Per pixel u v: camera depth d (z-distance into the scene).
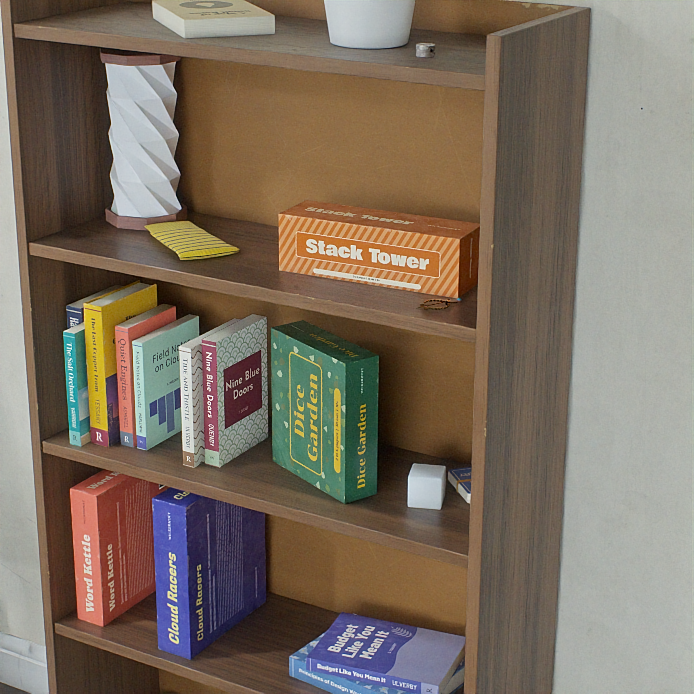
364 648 2.454
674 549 2.332
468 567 2.160
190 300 2.631
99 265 2.344
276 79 2.414
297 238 2.246
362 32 2.090
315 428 2.331
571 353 2.322
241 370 2.431
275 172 2.466
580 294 2.285
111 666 2.801
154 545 2.489
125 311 2.467
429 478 2.278
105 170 2.535
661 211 2.184
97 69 2.472
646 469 2.316
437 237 2.146
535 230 2.102
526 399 2.183
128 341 2.434
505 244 2.025
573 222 2.216
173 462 2.443
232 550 2.575
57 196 2.444
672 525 2.321
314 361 2.296
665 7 2.096
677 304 2.213
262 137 2.459
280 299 2.192
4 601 3.135
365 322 2.464
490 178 1.965
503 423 2.127
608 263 2.248
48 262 2.454
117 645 2.570
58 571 2.618
